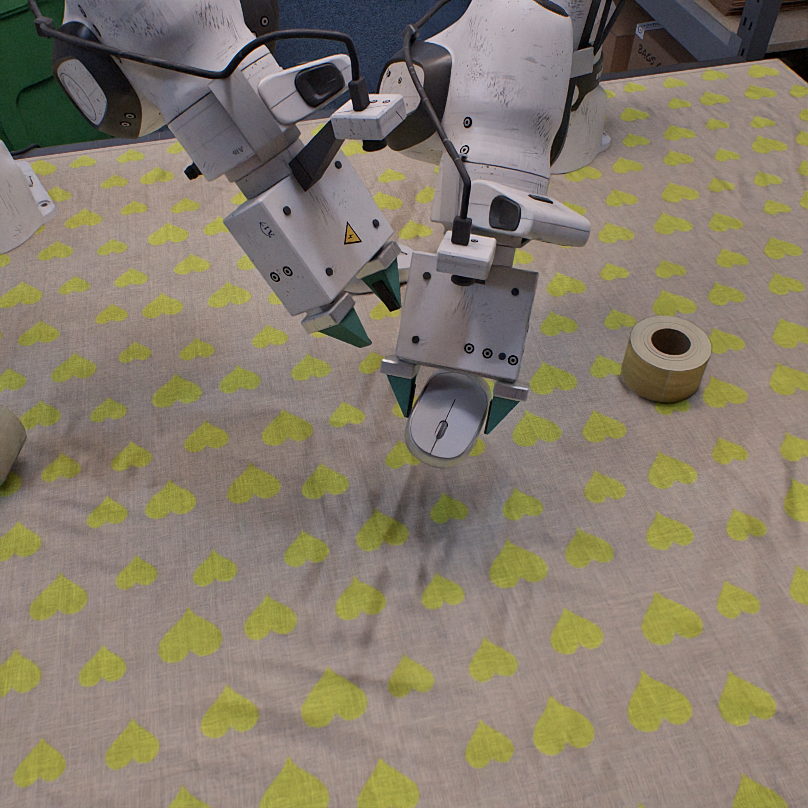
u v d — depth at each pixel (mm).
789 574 694
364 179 1113
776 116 1208
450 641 658
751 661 642
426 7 3199
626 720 613
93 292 962
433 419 656
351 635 663
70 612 681
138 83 540
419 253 627
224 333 910
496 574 699
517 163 587
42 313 938
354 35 3040
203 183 1114
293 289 576
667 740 603
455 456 648
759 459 777
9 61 1647
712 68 1313
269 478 772
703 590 685
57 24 1696
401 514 742
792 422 808
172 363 879
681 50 1998
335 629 667
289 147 555
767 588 685
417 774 589
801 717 612
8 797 584
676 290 946
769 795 576
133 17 494
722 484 758
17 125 1737
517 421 815
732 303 929
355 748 603
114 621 675
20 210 1017
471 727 611
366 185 1104
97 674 645
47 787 588
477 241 545
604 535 723
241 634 665
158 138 1202
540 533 726
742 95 1252
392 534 728
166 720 619
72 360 885
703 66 1325
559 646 654
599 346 885
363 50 2954
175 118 541
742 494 750
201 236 1032
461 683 634
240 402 839
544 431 805
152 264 995
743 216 1041
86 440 808
